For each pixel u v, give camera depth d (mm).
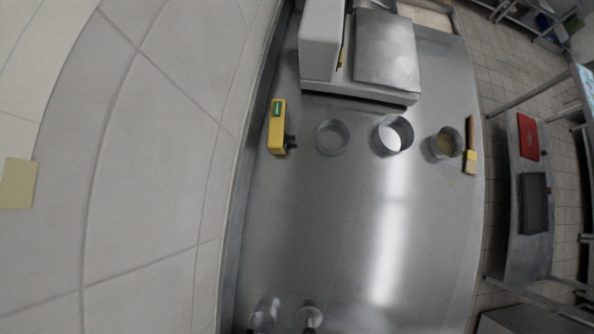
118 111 127
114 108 123
